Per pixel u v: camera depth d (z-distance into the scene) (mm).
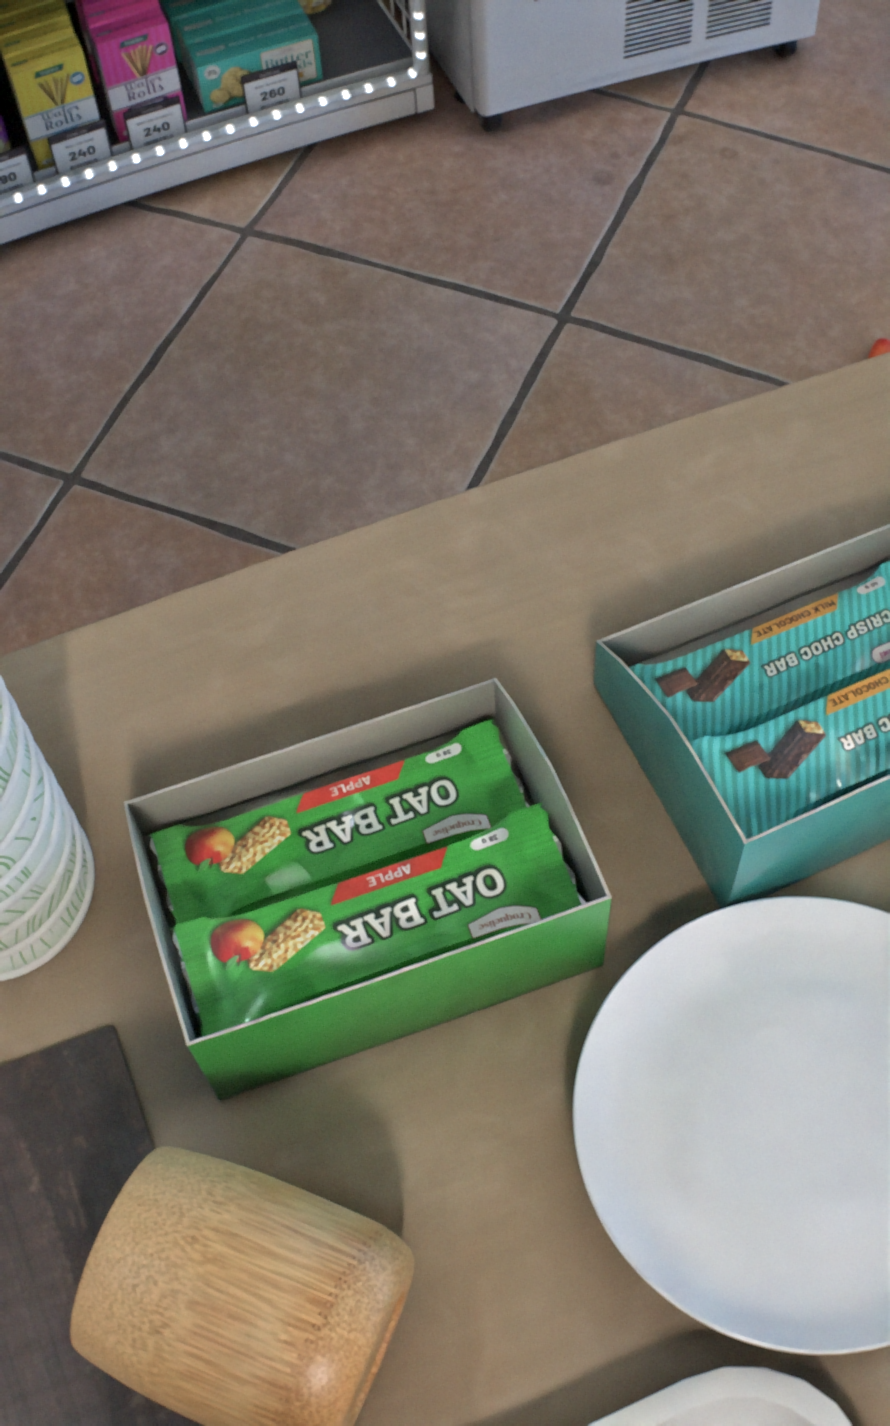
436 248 2012
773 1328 478
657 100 2152
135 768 616
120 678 636
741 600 619
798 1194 507
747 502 667
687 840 584
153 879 580
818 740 563
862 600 621
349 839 580
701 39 2071
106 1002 568
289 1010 501
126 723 626
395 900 541
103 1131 541
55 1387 497
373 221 2043
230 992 530
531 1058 552
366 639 640
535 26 1955
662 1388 493
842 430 685
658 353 1906
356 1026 532
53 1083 551
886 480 670
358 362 1917
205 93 2030
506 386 1887
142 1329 438
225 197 2083
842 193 2044
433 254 2007
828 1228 500
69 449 1872
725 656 611
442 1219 524
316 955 532
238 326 1958
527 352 1914
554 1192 527
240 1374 432
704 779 538
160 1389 444
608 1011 541
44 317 1987
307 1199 471
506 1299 510
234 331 1954
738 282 1963
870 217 2019
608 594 646
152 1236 446
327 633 643
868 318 1926
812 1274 492
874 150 2087
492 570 654
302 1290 438
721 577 648
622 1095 530
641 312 1941
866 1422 483
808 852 558
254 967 531
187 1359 435
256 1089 550
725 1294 489
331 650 638
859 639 612
